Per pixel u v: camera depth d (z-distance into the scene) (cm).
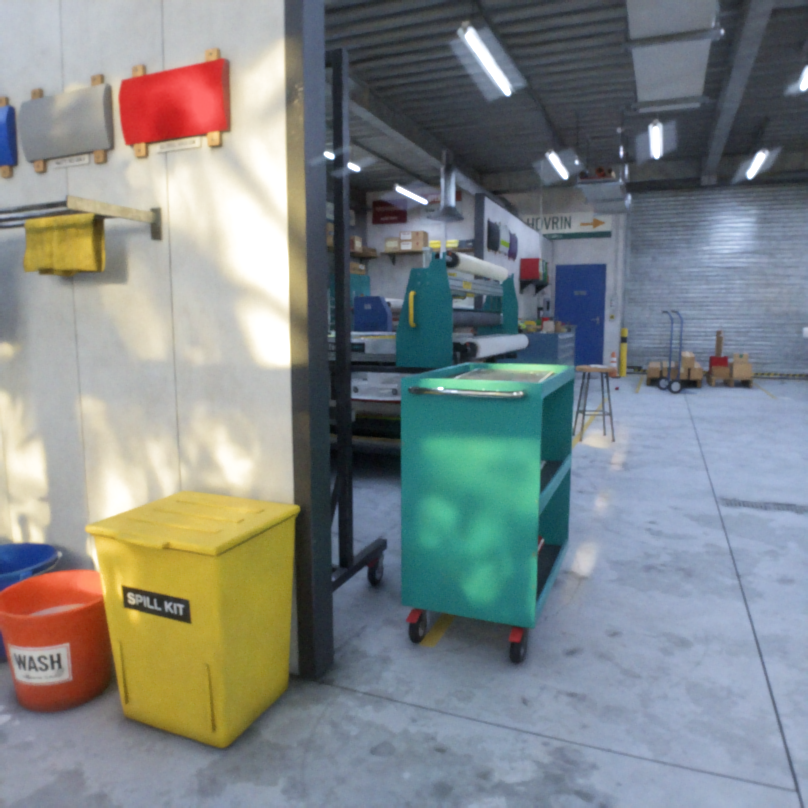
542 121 861.5
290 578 167.3
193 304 176.2
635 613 216.4
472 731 154.0
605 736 151.5
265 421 171.7
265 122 160.6
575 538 292.2
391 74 688.1
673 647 193.2
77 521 205.2
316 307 166.3
